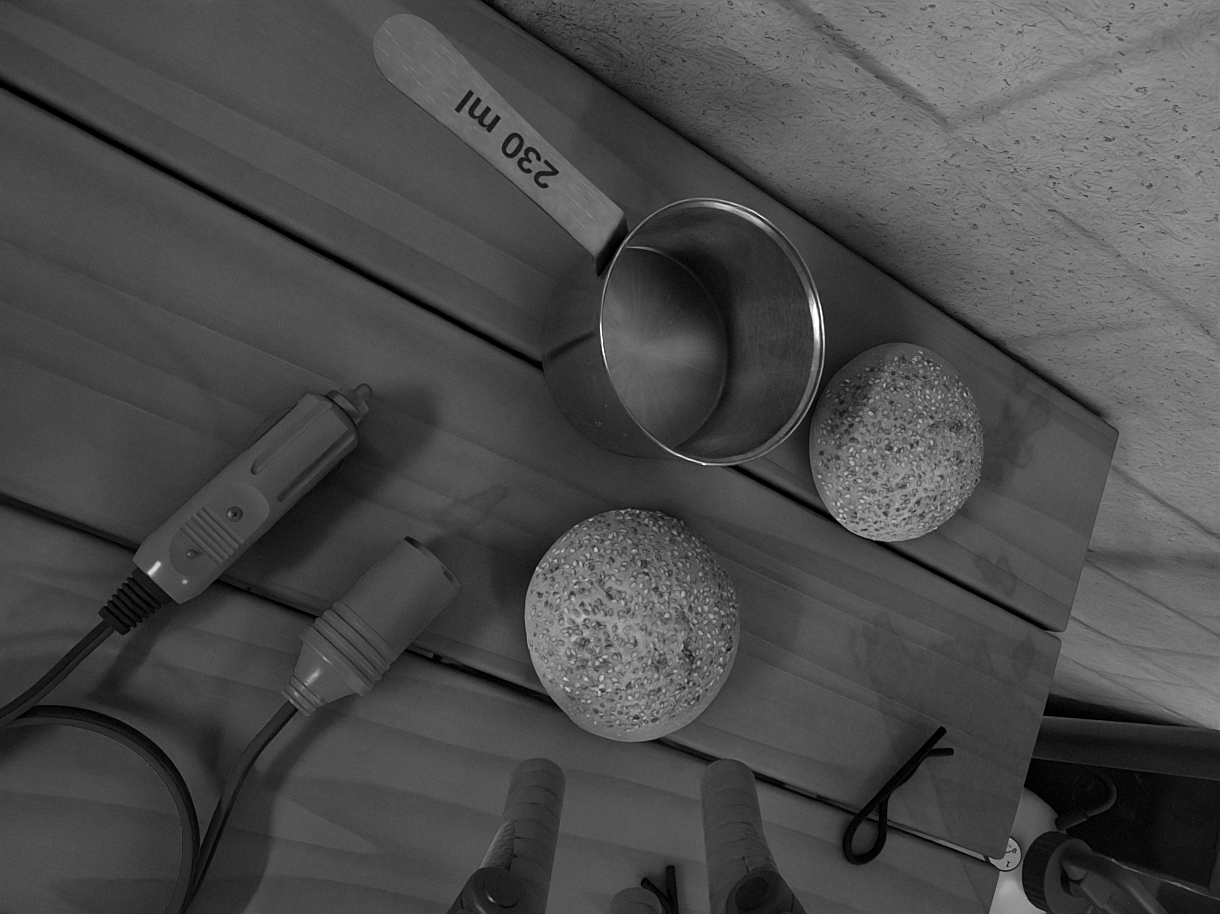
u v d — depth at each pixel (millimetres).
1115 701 1220
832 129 353
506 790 341
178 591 279
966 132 330
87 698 285
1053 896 1138
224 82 305
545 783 260
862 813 404
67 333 285
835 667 405
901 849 418
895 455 377
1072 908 1151
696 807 374
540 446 349
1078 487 471
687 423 374
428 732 329
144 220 295
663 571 330
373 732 321
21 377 279
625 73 365
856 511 385
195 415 299
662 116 383
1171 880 1193
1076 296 399
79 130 288
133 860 289
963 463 390
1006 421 451
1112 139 309
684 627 332
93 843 285
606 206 306
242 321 306
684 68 350
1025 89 302
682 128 386
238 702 303
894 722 418
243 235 307
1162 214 334
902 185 370
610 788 358
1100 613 850
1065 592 466
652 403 368
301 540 312
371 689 321
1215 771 624
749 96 352
